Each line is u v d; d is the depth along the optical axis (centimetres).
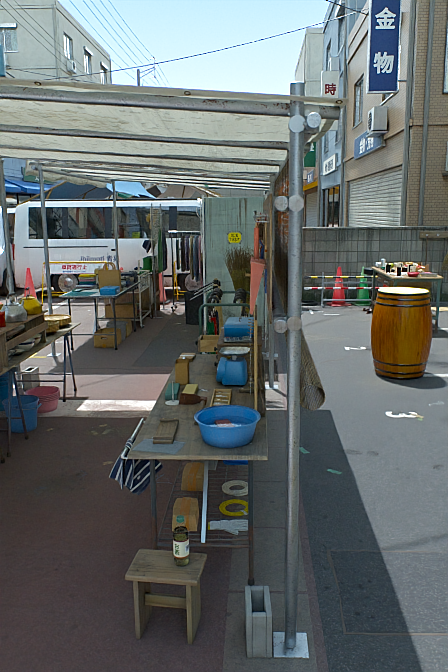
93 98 204.0
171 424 282.8
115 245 1056.7
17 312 436.9
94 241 1173.6
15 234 1186.0
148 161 478.6
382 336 608.9
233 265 557.6
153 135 292.7
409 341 597.8
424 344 603.7
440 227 1096.4
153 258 958.8
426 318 600.6
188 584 235.0
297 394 217.3
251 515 272.4
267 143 313.8
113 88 196.4
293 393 216.9
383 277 905.2
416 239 1103.8
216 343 386.1
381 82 1171.9
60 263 1129.1
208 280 714.6
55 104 225.3
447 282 1117.6
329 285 1128.2
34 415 479.9
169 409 309.8
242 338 373.8
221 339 378.1
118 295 737.5
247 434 259.7
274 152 350.1
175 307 1072.2
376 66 1166.4
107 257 1176.2
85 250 1175.8
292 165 201.0
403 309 595.1
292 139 199.3
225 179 723.3
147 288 980.6
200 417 272.1
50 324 514.5
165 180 913.9
